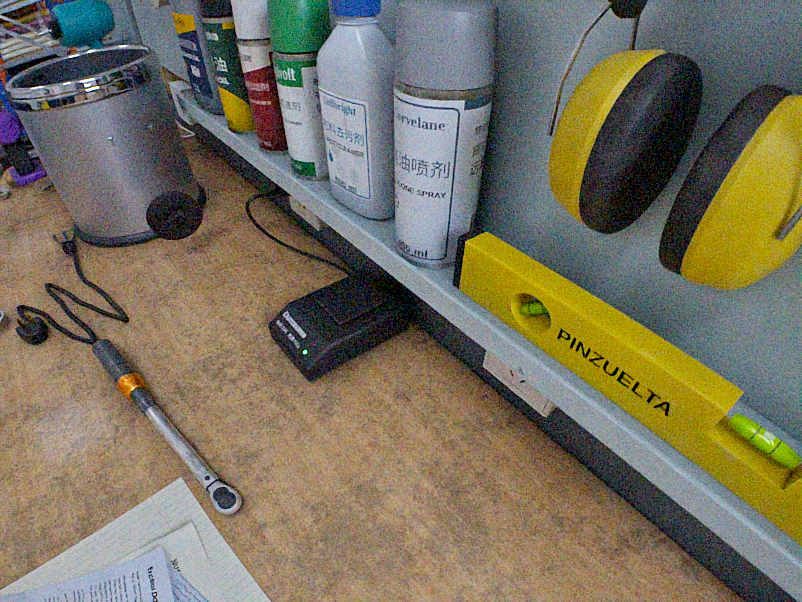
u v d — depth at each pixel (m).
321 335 0.525
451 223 0.344
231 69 0.514
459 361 0.563
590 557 0.393
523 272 0.295
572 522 0.418
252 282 0.670
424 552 0.399
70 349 0.569
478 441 0.482
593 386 0.288
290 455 0.468
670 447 0.257
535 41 0.275
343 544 0.403
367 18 0.319
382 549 0.401
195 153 0.996
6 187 0.907
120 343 0.578
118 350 0.569
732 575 0.358
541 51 0.276
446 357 0.567
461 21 0.240
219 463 0.460
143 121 0.640
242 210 0.816
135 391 0.495
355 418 0.502
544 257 0.364
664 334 0.307
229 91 0.535
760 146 0.149
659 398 0.248
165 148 0.696
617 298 0.326
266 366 0.554
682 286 0.279
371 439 0.483
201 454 0.466
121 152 0.638
